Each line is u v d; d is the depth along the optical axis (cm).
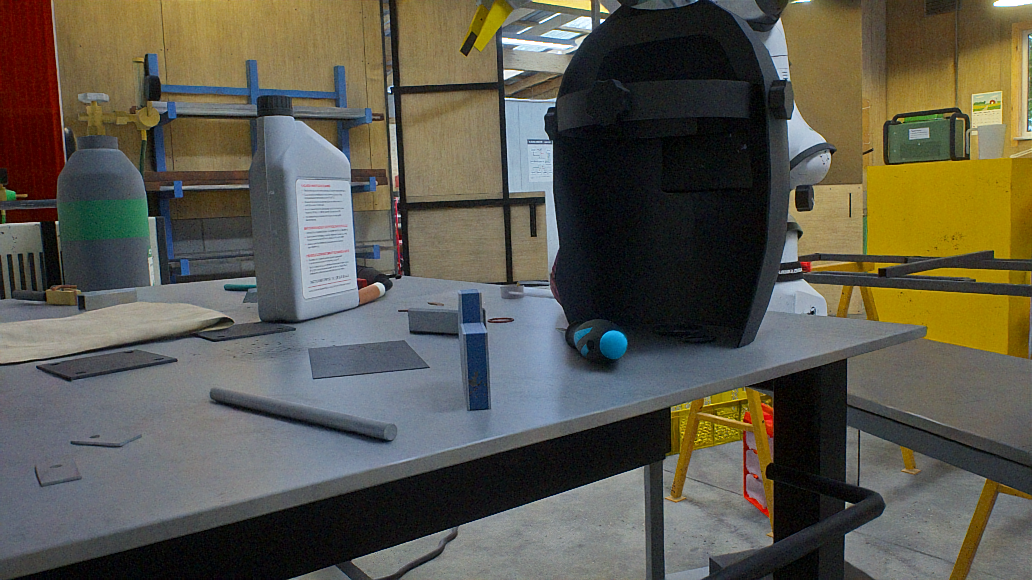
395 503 64.0
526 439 43.4
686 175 79.2
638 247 80.8
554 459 73.9
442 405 49.4
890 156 353.4
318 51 477.0
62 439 44.8
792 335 68.4
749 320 63.2
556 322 82.2
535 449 72.5
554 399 49.7
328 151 95.4
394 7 497.5
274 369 63.3
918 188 334.2
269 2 457.1
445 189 513.4
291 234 88.9
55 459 40.9
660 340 68.9
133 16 414.1
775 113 62.2
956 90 803.9
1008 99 766.5
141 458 40.6
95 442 43.4
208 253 446.6
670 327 74.1
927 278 195.2
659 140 80.2
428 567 215.3
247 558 56.9
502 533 236.0
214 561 55.5
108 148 162.6
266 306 91.1
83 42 400.7
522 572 210.0
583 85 72.4
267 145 88.6
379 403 50.6
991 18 770.6
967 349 128.3
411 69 504.6
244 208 456.9
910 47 840.8
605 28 70.5
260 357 69.0
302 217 90.6
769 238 63.1
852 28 581.1
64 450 42.6
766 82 61.9
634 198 80.9
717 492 261.0
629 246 80.7
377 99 502.6
